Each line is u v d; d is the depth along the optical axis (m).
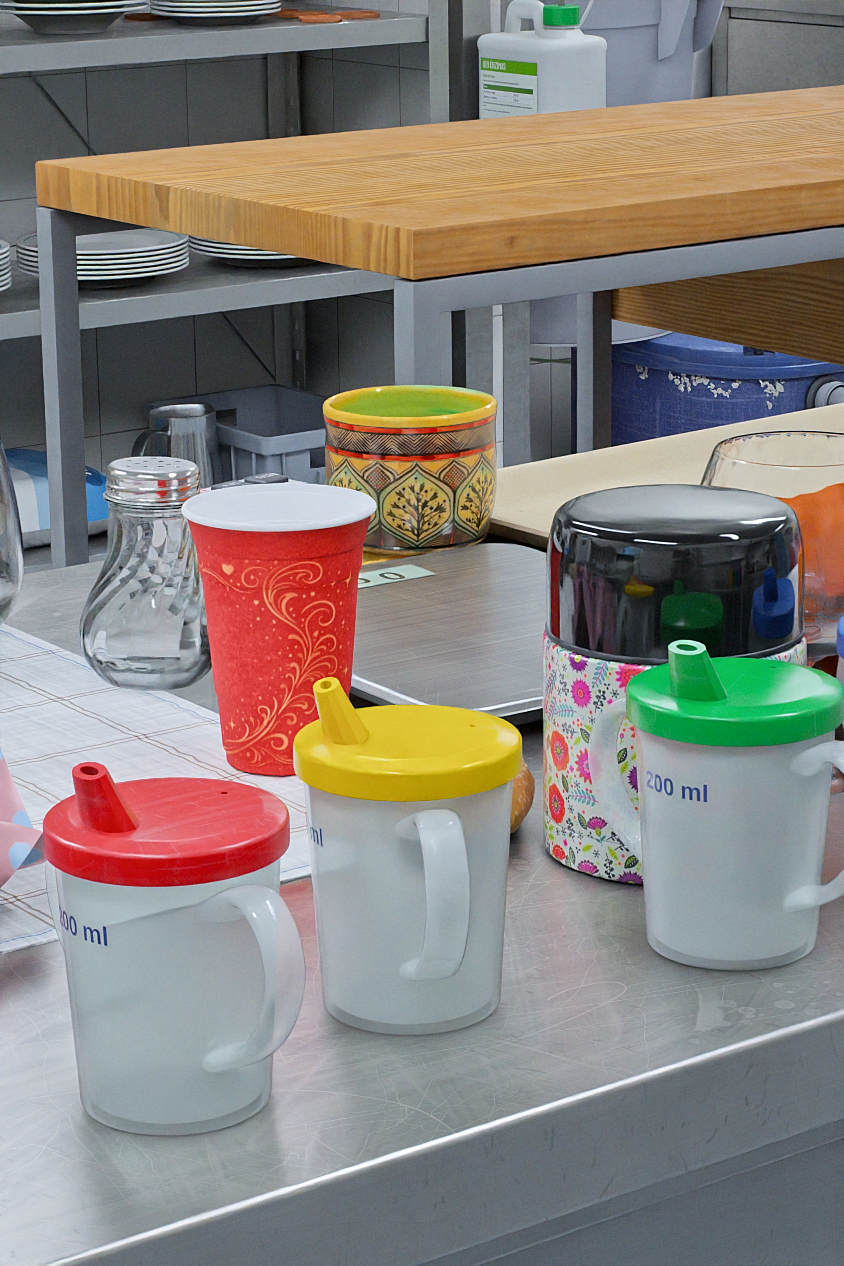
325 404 1.629
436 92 4.698
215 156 2.511
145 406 4.957
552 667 1.191
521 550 1.603
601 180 2.339
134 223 2.392
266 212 2.245
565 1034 1.046
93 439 4.994
